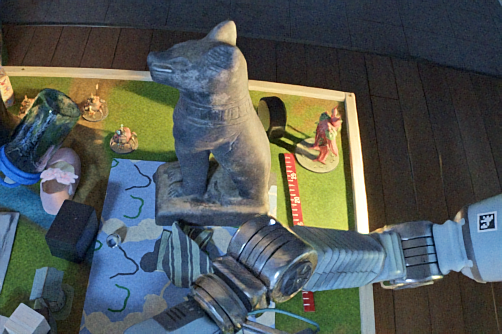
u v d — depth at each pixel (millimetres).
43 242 795
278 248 477
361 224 818
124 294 763
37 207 819
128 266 780
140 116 897
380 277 660
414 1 2482
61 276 717
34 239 797
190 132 641
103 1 2356
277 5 2387
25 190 831
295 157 873
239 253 497
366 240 644
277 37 2283
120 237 786
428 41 2349
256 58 2221
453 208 1953
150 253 790
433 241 689
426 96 2188
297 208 829
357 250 586
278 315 763
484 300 1804
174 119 670
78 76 930
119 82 929
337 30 2333
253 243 486
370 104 2144
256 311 489
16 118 813
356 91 2170
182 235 770
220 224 804
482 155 2071
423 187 1983
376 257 623
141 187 835
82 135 877
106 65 2173
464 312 1782
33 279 771
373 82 2200
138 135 880
